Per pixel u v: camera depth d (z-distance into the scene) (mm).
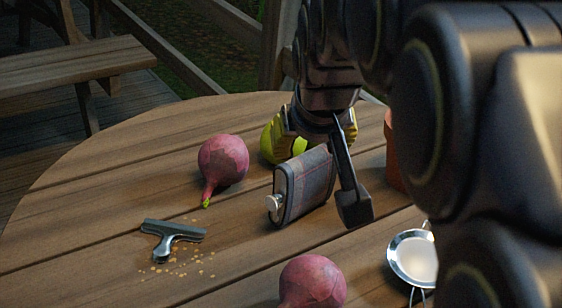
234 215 751
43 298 606
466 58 110
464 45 111
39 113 2604
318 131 473
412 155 129
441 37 116
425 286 643
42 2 2694
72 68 2040
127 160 829
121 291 626
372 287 667
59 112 2626
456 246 110
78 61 2089
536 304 83
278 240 720
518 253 90
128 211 738
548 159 95
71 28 2297
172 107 965
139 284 638
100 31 3313
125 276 645
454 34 113
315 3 274
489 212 108
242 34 2006
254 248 704
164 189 782
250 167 843
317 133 474
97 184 777
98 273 645
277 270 676
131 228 714
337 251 713
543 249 90
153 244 693
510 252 91
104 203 746
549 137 98
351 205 424
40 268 641
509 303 88
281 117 504
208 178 765
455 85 110
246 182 813
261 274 669
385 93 178
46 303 600
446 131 115
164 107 963
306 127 474
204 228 725
